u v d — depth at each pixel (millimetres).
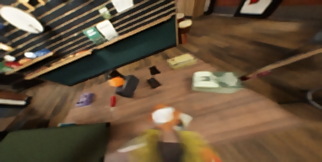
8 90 3246
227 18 2002
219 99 289
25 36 1104
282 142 601
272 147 601
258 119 227
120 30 1325
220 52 1359
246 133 217
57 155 180
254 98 260
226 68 1134
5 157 131
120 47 1605
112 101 412
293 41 1082
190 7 2502
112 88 519
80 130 238
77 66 1750
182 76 406
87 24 1154
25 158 146
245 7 1710
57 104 1893
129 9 1122
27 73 1593
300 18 1276
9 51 1217
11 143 140
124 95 368
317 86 734
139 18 1243
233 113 252
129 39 1507
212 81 277
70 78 2009
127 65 2046
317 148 543
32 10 923
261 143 628
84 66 1795
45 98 2288
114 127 344
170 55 1748
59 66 1629
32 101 2429
